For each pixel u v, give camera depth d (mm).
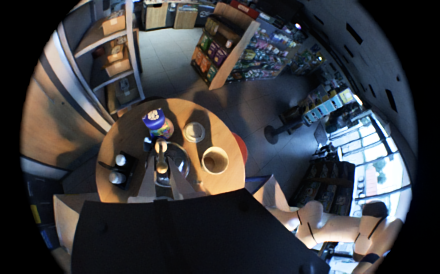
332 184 1532
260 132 2093
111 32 275
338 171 1787
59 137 363
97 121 702
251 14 848
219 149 393
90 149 864
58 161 442
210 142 501
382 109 1087
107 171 312
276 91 2808
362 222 115
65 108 310
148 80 1594
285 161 2142
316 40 3902
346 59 2523
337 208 1090
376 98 1301
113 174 260
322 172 1934
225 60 1384
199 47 1567
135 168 362
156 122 310
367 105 2334
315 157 2541
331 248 612
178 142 452
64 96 252
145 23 1649
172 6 1530
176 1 1426
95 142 868
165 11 1598
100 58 528
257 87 2510
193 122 491
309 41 4347
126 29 323
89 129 674
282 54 1982
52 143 294
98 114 658
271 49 1640
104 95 808
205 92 1914
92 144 845
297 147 2440
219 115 1872
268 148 2056
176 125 468
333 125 3333
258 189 714
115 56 466
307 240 303
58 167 466
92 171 943
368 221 91
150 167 100
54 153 352
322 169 1994
